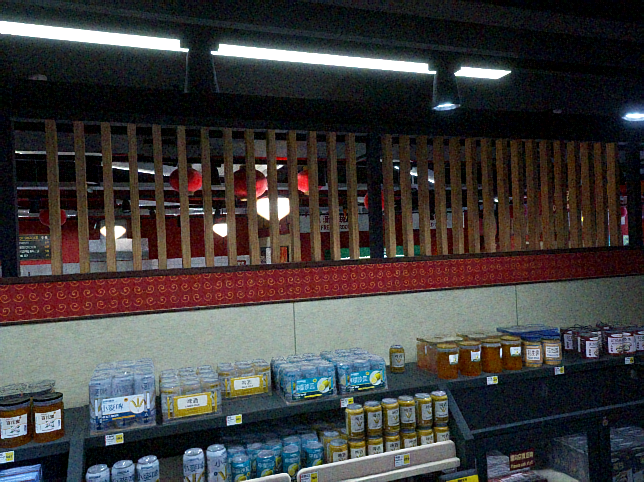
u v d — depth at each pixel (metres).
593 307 2.764
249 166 2.152
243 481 1.608
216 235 9.979
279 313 2.173
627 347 2.354
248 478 1.642
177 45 1.599
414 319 2.394
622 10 1.100
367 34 2.035
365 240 11.063
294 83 3.704
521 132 2.630
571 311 2.713
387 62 1.820
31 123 2.347
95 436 1.572
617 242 2.850
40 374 1.868
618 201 2.853
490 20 1.058
